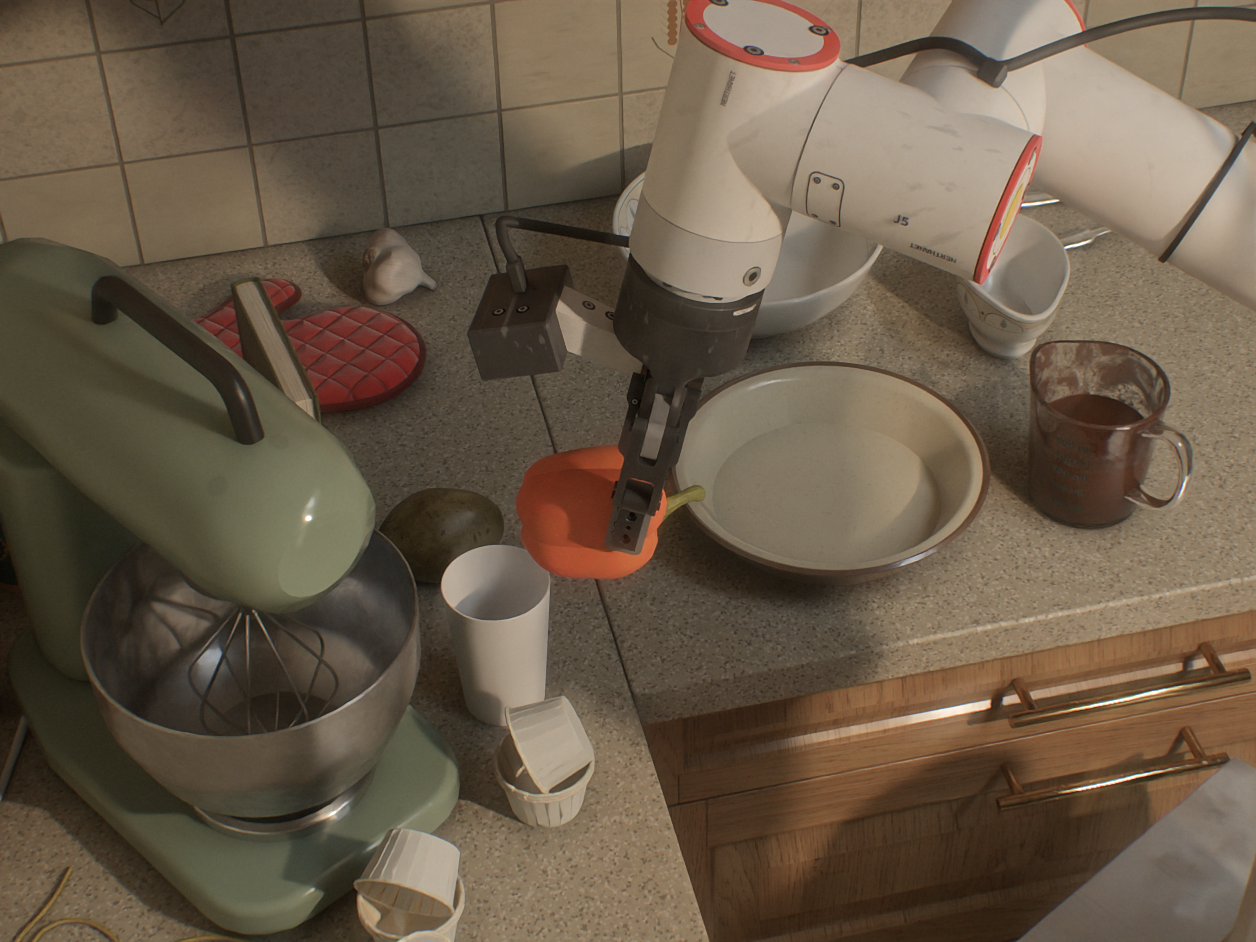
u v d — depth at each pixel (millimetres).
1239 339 1904
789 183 1098
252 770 1352
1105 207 1154
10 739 1583
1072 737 1831
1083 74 1142
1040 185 1169
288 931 1455
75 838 1515
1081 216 2041
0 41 1825
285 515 1249
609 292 1965
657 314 1165
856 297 1955
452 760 1513
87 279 1382
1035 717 1731
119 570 1448
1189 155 1134
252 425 1260
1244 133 1143
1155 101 1145
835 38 1112
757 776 1767
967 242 1074
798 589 1685
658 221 1139
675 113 1110
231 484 1253
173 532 1271
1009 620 1658
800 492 1756
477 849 1504
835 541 1714
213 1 1846
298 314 1946
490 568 1568
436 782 1497
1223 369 1874
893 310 1940
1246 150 1143
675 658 1633
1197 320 1924
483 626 1505
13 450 1447
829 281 1939
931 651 1656
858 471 1774
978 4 1162
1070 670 1773
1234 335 1908
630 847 1503
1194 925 1620
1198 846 1674
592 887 1479
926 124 1076
